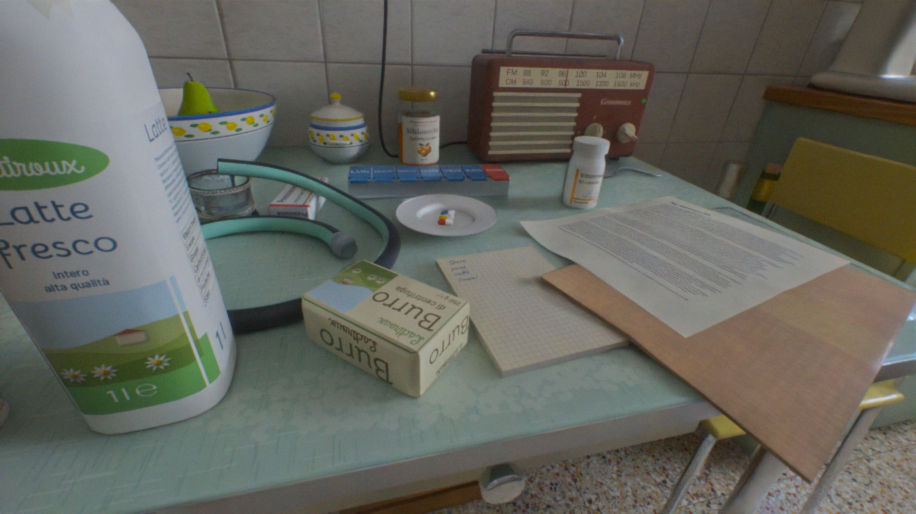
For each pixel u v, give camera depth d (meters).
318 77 0.683
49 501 0.183
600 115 0.666
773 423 0.241
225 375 0.236
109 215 0.160
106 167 0.154
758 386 0.261
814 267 0.397
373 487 0.214
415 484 0.277
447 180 0.523
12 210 0.148
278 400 0.238
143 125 0.165
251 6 0.613
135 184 0.163
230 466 0.201
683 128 0.911
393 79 0.713
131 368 0.194
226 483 0.194
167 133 0.190
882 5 0.772
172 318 0.193
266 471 0.200
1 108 0.134
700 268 0.385
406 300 0.263
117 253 0.168
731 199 0.701
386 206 0.499
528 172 0.646
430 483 0.281
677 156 0.945
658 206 0.538
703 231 0.461
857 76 0.774
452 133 0.787
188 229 0.201
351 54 0.677
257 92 0.613
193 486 0.192
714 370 0.270
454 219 0.459
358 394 0.244
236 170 0.420
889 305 0.345
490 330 0.291
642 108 0.678
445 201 0.486
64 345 0.179
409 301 0.262
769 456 0.464
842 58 0.840
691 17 0.787
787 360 0.282
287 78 0.672
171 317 0.192
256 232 0.423
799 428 0.240
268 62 0.654
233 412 0.229
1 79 0.130
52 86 0.136
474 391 0.250
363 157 0.677
